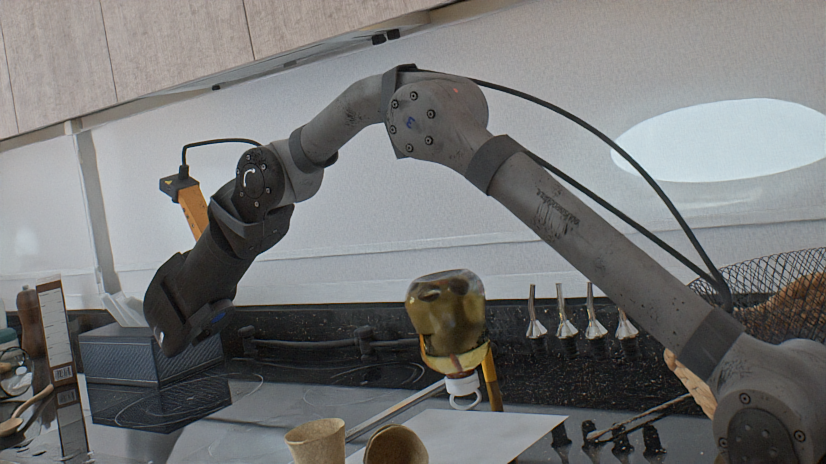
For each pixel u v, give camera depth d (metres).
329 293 1.645
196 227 1.116
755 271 1.044
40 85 1.889
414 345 1.467
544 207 0.756
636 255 0.721
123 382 1.703
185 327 1.067
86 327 2.206
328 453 0.977
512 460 0.980
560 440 1.007
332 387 1.380
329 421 1.031
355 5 1.273
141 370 1.658
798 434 0.603
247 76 1.724
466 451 1.032
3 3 1.979
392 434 1.012
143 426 1.386
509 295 1.380
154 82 1.612
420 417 1.178
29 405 1.644
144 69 1.631
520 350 1.358
